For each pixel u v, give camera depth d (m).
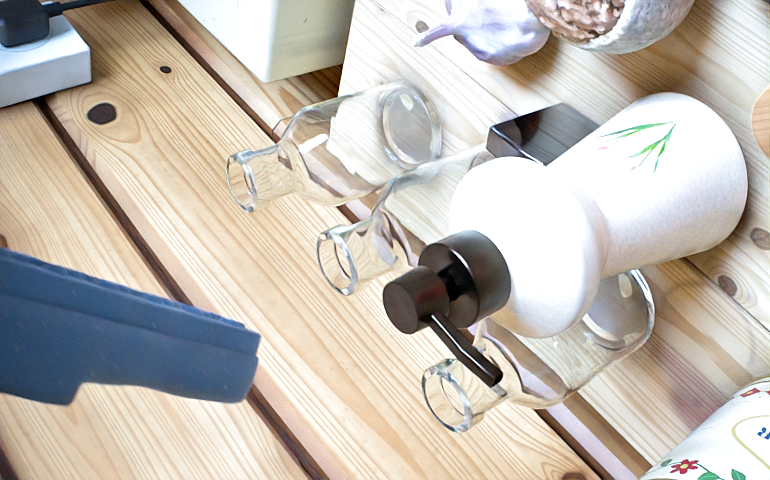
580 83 0.401
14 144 0.527
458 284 0.275
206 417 0.432
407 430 0.463
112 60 0.618
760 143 0.314
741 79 0.337
